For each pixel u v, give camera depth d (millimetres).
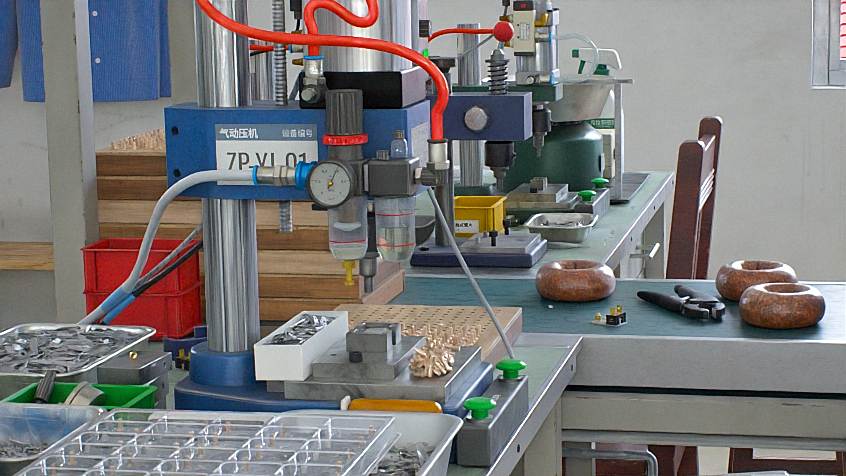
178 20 2737
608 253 2858
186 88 2751
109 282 2296
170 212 2419
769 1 4633
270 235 2391
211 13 1725
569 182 3427
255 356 1775
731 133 4705
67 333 2027
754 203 4719
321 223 2375
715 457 4453
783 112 4668
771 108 4673
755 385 2235
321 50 1761
